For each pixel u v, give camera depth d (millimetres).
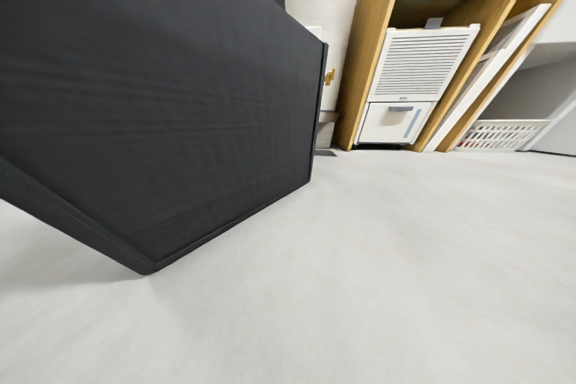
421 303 139
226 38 133
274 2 152
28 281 160
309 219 259
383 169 526
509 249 197
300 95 242
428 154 759
